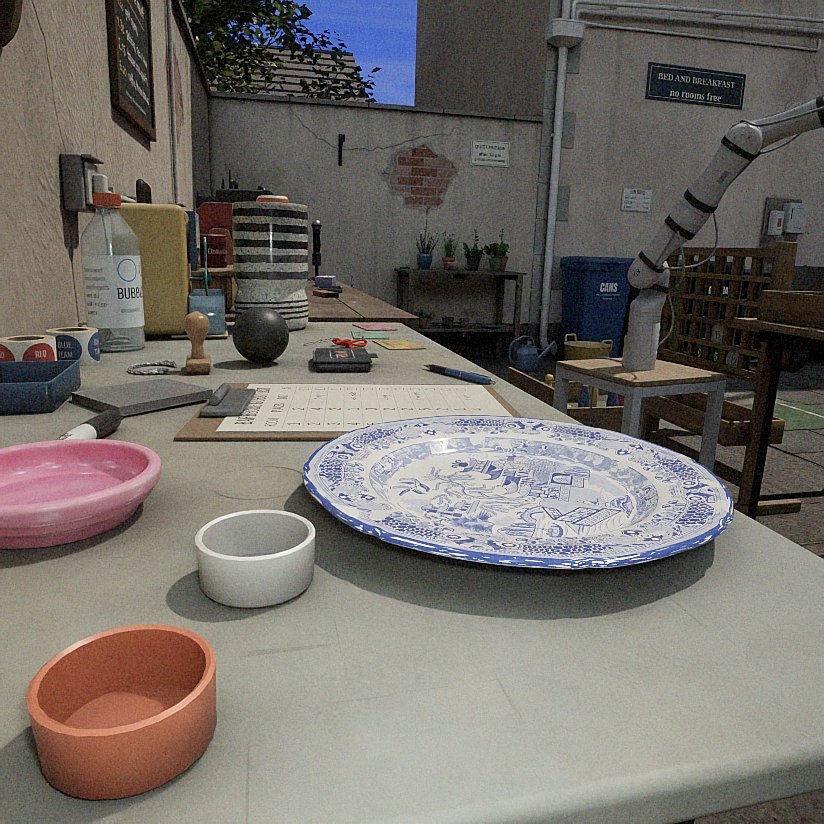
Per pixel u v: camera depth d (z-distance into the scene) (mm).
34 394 596
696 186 1681
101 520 342
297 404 644
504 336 5728
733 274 2339
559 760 205
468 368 905
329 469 405
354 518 326
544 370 5164
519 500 401
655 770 201
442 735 214
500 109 6267
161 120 2543
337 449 444
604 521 373
